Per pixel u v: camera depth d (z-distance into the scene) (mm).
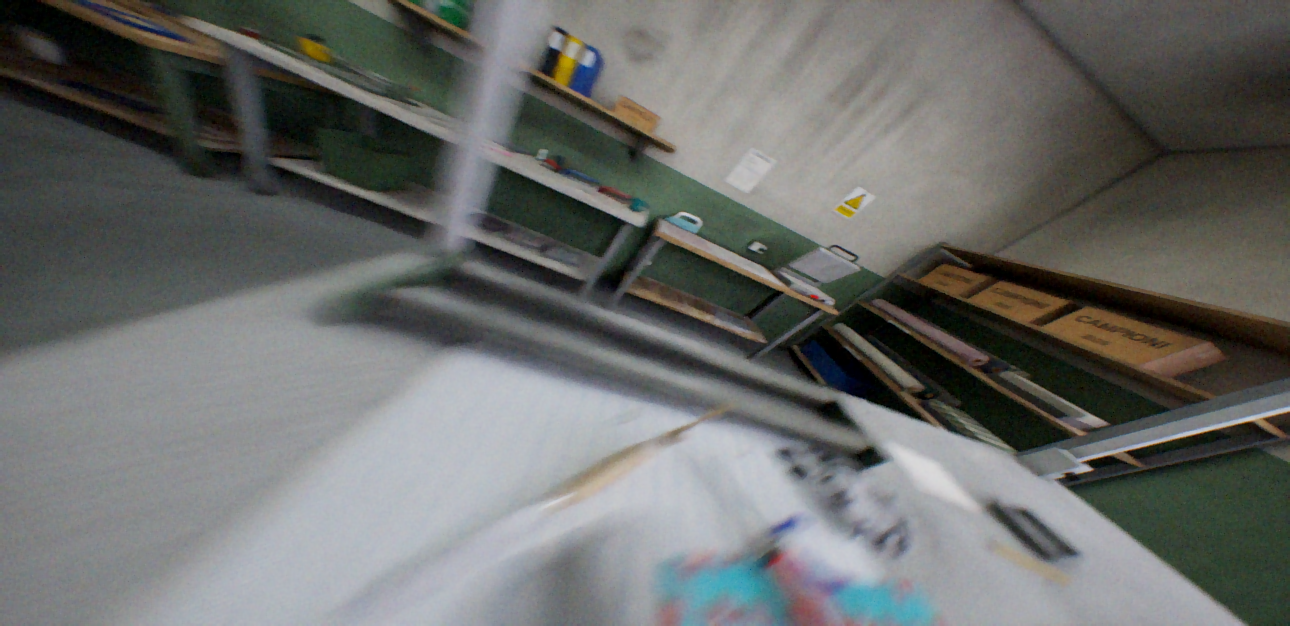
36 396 164
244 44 1086
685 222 2086
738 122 1765
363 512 180
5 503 133
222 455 175
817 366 2527
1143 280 1575
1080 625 368
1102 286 1395
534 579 70
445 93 1720
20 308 719
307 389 224
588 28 1521
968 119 1718
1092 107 1663
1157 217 1663
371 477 196
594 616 60
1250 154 1518
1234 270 1366
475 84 310
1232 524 1075
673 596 210
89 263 873
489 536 191
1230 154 1573
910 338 2424
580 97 1514
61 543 131
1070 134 1749
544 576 68
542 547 75
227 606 135
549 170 1637
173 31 1252
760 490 332
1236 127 1470
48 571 124
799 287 1894
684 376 379
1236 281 1346
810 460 415
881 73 1598
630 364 353
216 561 143
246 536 154
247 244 1189
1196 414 1001
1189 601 553
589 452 281
